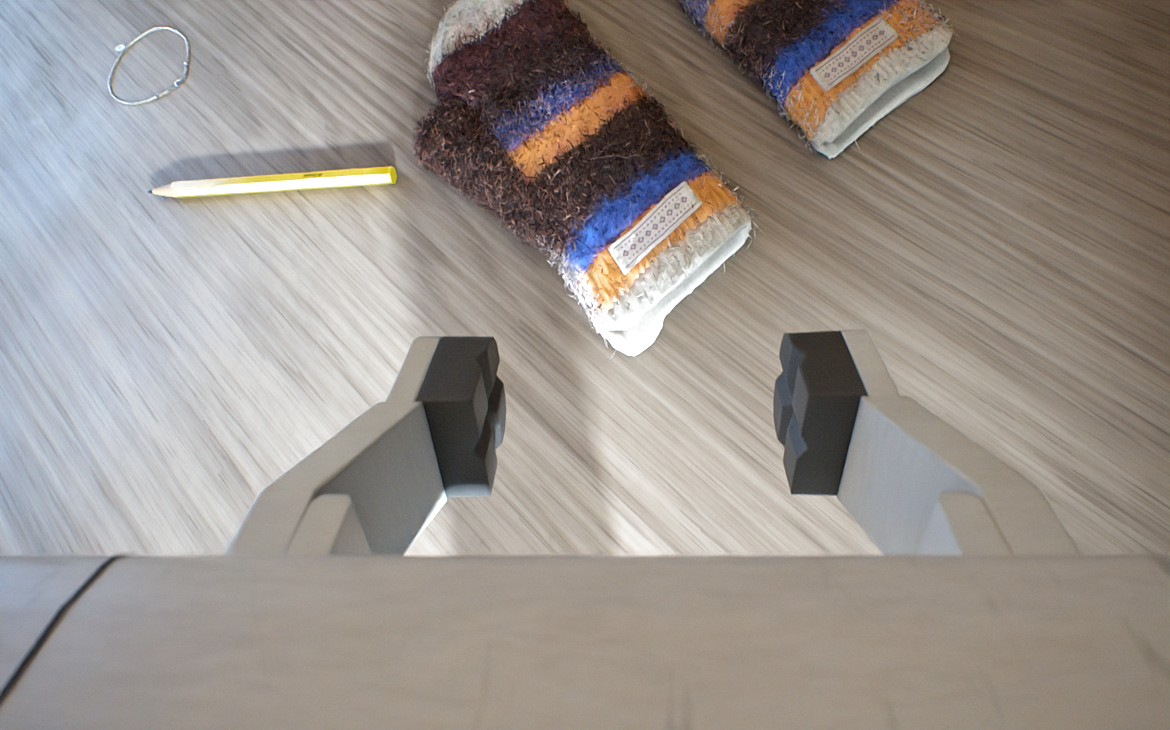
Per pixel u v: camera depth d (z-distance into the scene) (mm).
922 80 293
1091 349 238
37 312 323
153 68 385
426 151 307
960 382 240
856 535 225
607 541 237
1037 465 225
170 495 272
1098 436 226
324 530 70
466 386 90
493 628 51
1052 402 233
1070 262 252
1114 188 262
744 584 54
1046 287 250
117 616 53
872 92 283
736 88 312
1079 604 51
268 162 340
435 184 317
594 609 52
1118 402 229
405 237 306
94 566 58
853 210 276
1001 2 308
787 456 98
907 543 84
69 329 315
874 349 93
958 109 288
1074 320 243
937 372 243
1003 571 54
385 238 308
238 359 293
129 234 335
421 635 51
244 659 50
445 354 96
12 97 395
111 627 53
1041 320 245
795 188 284
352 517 73
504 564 57
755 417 247
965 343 246
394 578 56
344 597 54
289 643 51
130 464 280
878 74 286
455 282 292
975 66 296
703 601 53
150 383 296
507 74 315
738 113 306
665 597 53
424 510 94
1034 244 257
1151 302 241
